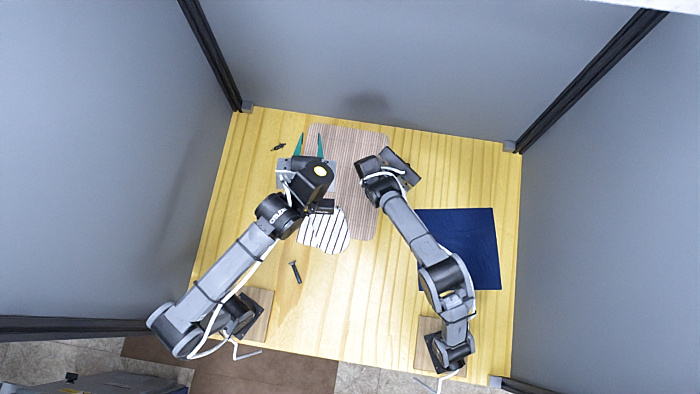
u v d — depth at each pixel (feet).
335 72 3.748
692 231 2.032
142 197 2.981
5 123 1.781
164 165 3.230
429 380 6.255
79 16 2.108
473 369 3.902
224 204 4.314
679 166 2.183
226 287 2.618
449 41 3.128
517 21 2.834
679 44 2.326
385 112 4.281
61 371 6.276
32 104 1.905
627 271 2.465
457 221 4.268
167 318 2.604
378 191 3.442
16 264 1.956
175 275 3.750
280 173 2.993
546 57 3.123
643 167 2.467
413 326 4.002
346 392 6.209
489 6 2.749
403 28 3.075
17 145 1.859
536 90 3.526
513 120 4.033
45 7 1.893
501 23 2.874
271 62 3.761
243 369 6.274
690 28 2.260
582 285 2.917
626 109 2.725
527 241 3.970
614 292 2.555
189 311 2.587
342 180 4.375
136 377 5.516
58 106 2.062
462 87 3.655
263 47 3.568
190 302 2.597
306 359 6.313
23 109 1.861
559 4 2.643
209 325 2.722
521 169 4.415
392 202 3.348
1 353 6.341
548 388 3.159
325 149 4.466
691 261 2.010
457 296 2.984
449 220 4.271
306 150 4.463
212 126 4.067
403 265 4.154
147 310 3.323
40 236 2.077
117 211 2.702
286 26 3.263
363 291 4.087
